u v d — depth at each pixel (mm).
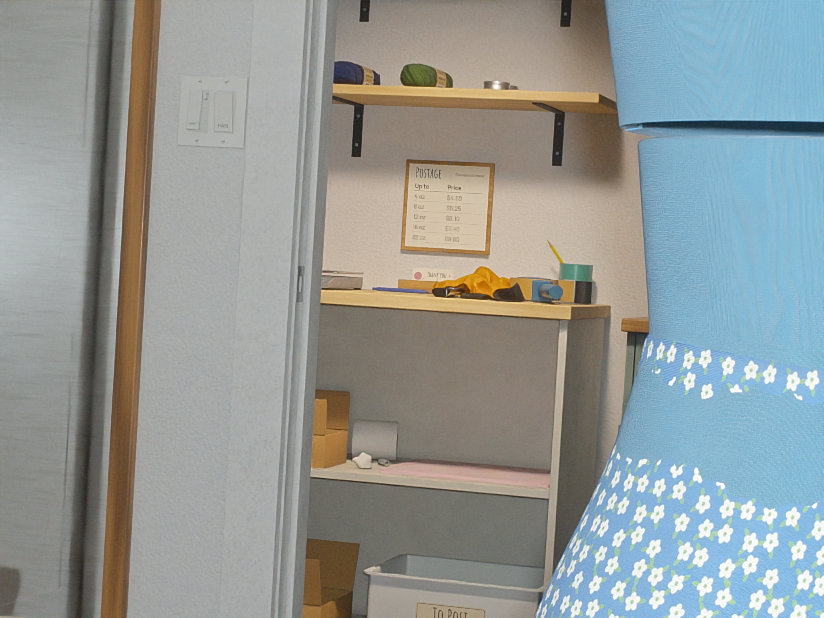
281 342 3162
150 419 3246
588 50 4682
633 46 758
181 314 3230
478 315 4737
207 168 3215
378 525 4810
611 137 4668
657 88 747
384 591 4408
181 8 3226
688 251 745
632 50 759
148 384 3247
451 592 4365
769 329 719
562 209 4702
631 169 4655
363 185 4840
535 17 4717
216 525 3215
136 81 3223
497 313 4275
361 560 4823
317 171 3203
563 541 4359
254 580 3177
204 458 3220
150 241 3244
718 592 707
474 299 4339
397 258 4817
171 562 3238
